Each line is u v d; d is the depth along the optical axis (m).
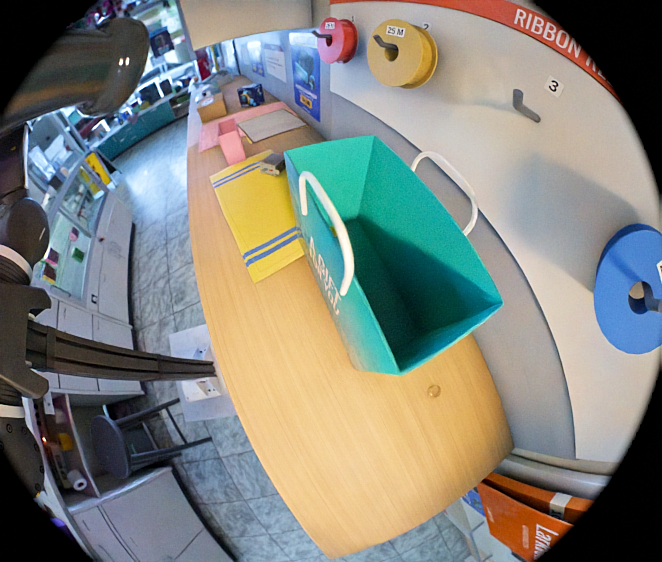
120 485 0.404
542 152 0.087
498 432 0.216
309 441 0.244
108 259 1.068
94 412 0.756
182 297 1.292
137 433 0.797
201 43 0.198
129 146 2.444
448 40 0.088
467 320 0.167
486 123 0.126
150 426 0.929
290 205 0.399
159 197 1.729
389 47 0.120
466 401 0.250
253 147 0.499
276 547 0.595
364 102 0.278
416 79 0.143
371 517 0.182
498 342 0.235
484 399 0.246
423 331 0.282
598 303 0.054
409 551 0.507
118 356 0.269
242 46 0.670
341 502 0.199
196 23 0.147
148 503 0.421
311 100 0.448
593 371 0.069
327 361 0.290
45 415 0.309
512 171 0.129
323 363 0.289
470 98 0.123
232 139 0.398
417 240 0.229
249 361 0.292
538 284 0.144
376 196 0.279
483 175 0.167
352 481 0.215
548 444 0.117
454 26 0.067
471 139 0.156
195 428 0.957
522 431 0.180
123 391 0.791
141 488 0.462
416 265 0.250
